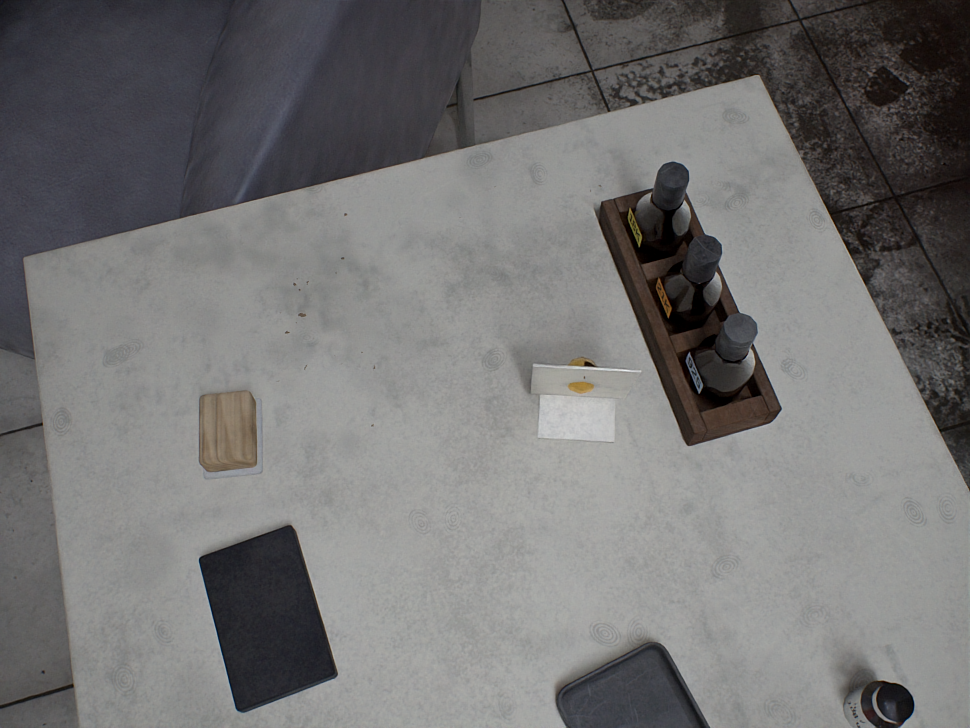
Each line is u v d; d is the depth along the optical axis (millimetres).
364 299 587
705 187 616
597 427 551
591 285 589
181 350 576
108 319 584
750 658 503
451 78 1389
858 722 478
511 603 515
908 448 546
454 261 597
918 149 1740
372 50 1049
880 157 1734
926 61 1816
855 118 1768
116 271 597
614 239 580
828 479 540
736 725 490
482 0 1888
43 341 579
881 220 1683
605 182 618
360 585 520
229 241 604
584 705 493
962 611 511
